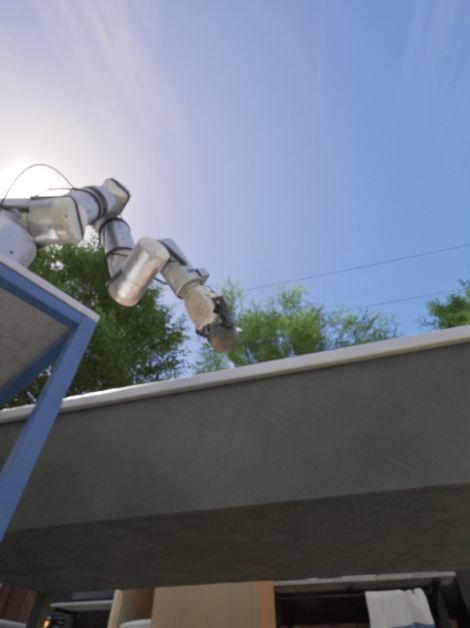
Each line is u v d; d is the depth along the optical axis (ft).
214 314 3.285
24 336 2.050
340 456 1.872
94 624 8.589
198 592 4.464
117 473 2.180
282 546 2.380
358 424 1.971
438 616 7.198
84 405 2.643
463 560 2.664
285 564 2.748
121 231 3.720
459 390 1.948
